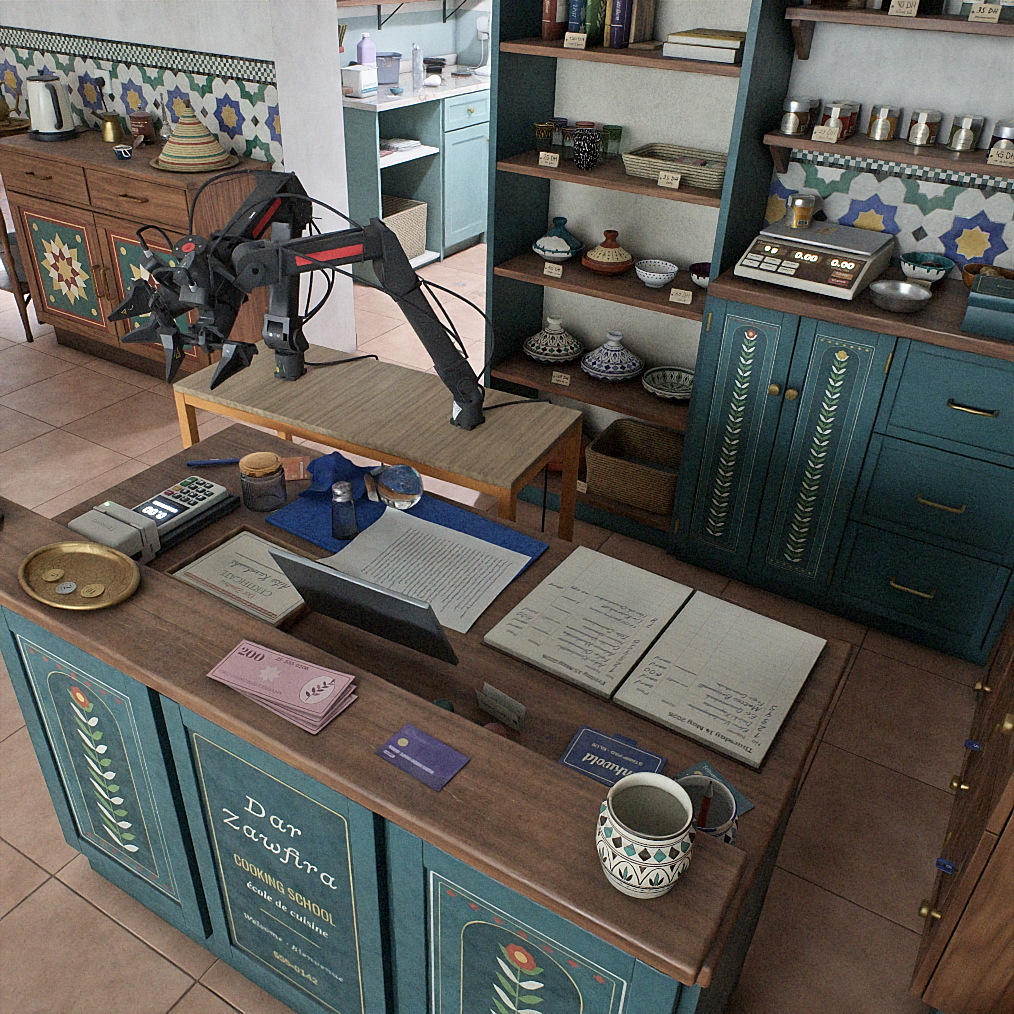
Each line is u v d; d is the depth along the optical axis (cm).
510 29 243.3
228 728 102.0
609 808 81.8
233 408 196.4
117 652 109.3
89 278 365.9
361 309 455.8
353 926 131.5
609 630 134.7
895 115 224.8
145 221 334.0
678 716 120.5
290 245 154.2
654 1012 101.1
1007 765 138.0
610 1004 106.1
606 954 101.1
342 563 146.7
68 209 352.5
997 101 218.6
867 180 240.5
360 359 216.0
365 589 116.8
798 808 204.7
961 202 231.6
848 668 244.6
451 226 516.3
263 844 134.9
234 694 104.1
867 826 201.2
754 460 249.3
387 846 119.3
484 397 201.0
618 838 80.9
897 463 229.7
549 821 90.8
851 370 225.3
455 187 509.3
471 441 183.8
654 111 260.3
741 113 217.3
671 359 292.1
